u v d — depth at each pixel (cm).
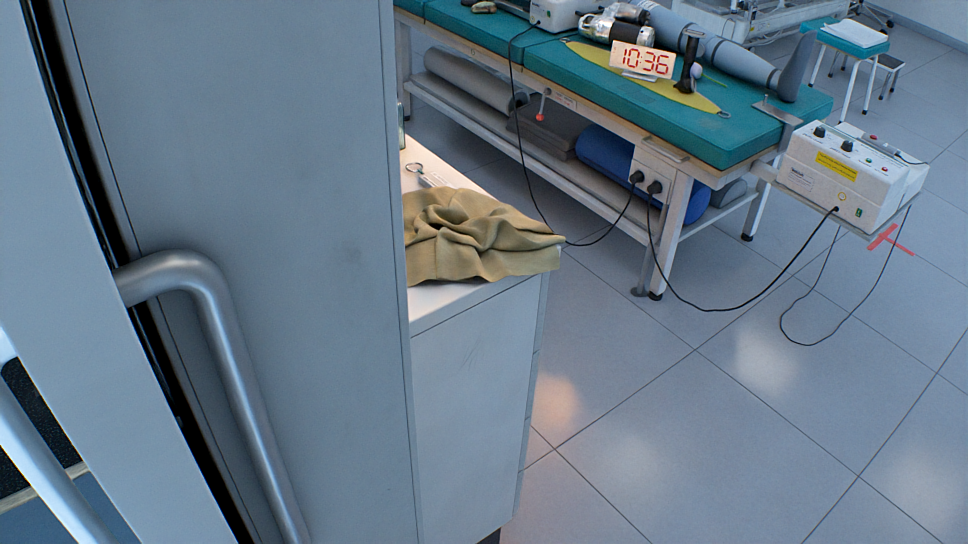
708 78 200.2
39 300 18.5
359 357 48.1
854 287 220.8
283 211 37.2
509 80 291.8
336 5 32.3
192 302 36.4
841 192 155.3
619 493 159.4
